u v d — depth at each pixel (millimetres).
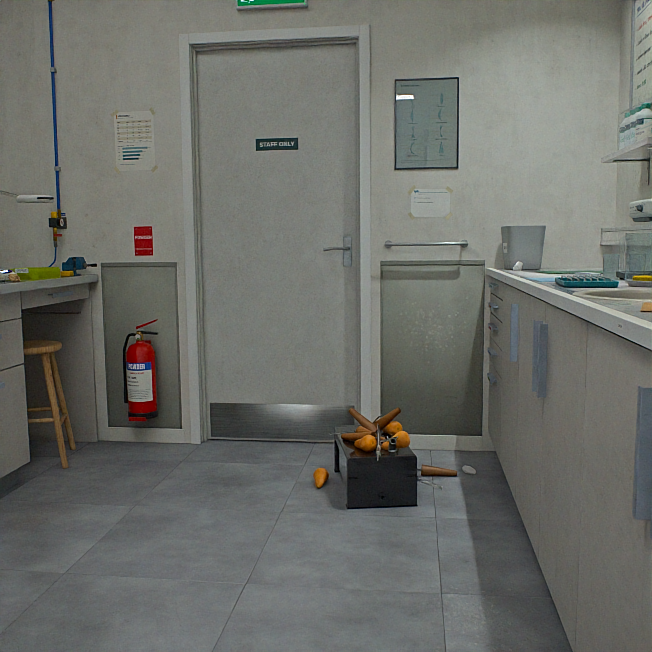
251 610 2057
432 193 3499
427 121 3461
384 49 3451
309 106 3583
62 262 3611
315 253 3664
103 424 3856
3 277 3090
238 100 3624
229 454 3593
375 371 3636
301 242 3667
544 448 2038
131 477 3249
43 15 3641
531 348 2276
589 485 1511
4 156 3754
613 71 3331
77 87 3662
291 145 3616
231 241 3712
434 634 1921
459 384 3588
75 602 2108
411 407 3632
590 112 3365
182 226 3676
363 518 2743
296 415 3773
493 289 3173
